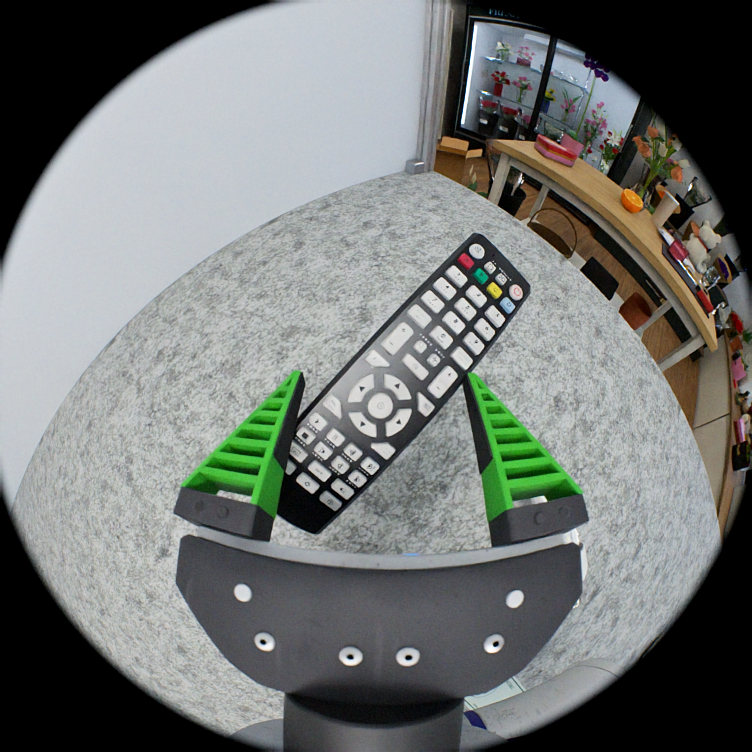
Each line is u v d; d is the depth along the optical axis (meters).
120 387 0.258
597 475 0.207
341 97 0.233
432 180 0.420
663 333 1.188
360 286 0.302
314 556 0.069
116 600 0.132
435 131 0.345
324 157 0.324
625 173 1.129
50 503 0.166
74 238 0.138
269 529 0.084
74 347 0.229
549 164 0.559
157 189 0.196
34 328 0.139
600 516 0.188
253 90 0.161
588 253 1.466
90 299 0.216
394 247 0.330
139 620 0.129
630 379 0.250
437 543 0.196
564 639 0.128
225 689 0.105
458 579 0.056
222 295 0.307
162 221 0.238
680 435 0.208
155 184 0.188
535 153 0.599
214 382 0.258
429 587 0.055
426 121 0.322
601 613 0.131
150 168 0.165
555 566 0.052
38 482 0.175
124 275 0.246
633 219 0.478
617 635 0.103
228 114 0.174
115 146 0.101
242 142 0.225
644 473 0.198
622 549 0.164
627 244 0.494
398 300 0.293
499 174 0.746
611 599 0.137
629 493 0.192
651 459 0.203
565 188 0.570
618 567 0.155
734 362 0.540
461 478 0.218
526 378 0.254
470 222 0.359
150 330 0.292
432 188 0.404
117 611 0.123
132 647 0.098
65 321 0.192
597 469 0.210
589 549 0.174
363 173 0.395
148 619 0.134
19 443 0.152
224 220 0.313
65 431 0.226
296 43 0.117
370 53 0.169
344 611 0.050
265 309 0.293
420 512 0.208
